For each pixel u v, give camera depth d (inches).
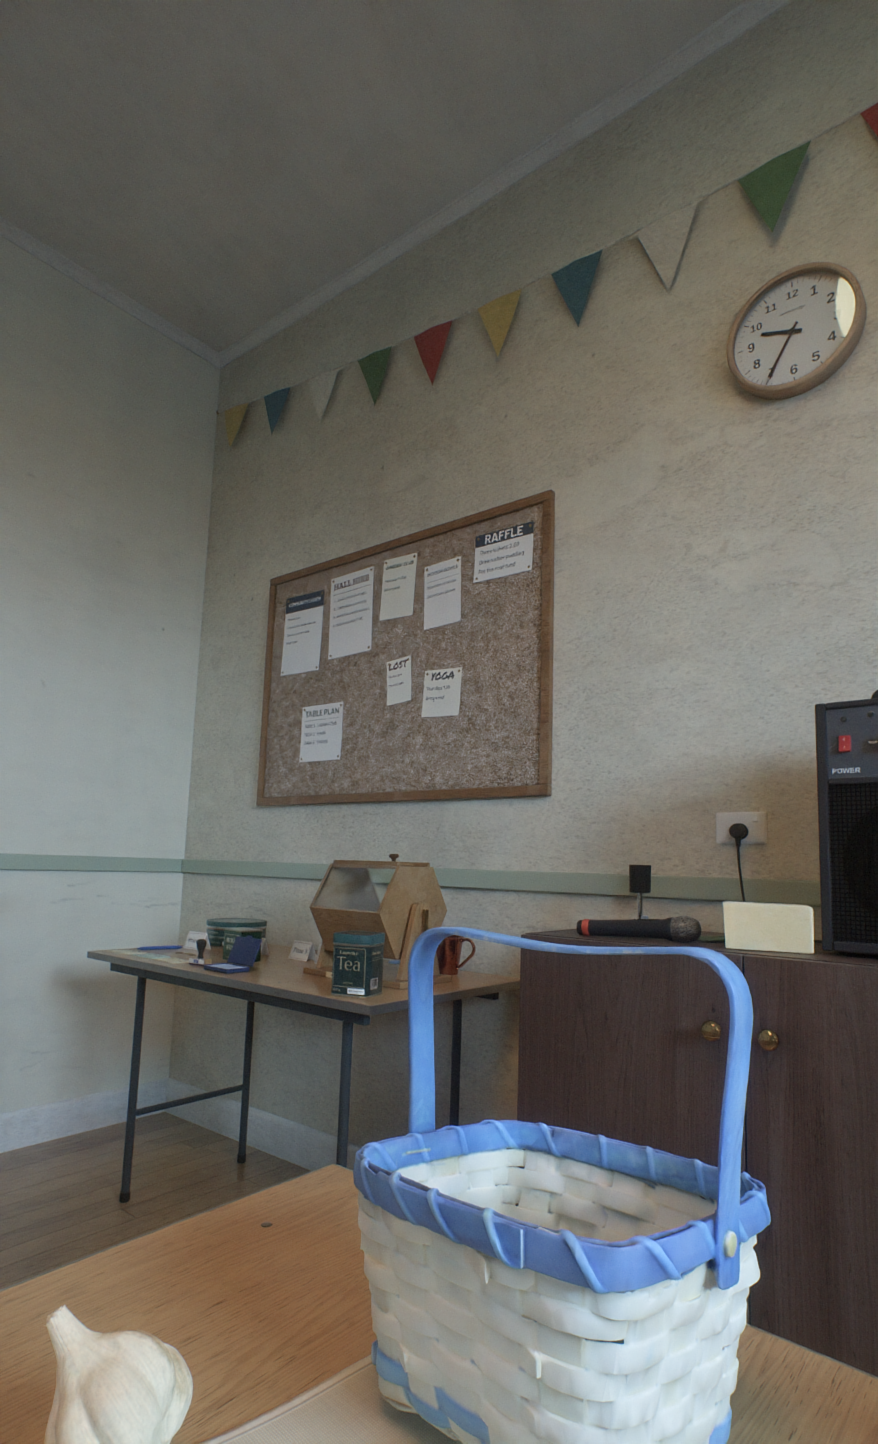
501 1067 83.98
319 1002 67.57
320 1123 99.95
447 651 95.14
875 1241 45.27
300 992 69.25
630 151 87.46
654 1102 54.38
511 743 87.55
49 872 109.44
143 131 94.69
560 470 88.37
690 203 80.42
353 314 115.32
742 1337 18.21
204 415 133.89
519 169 96.86
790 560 70.98
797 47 76.56
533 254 94.67
